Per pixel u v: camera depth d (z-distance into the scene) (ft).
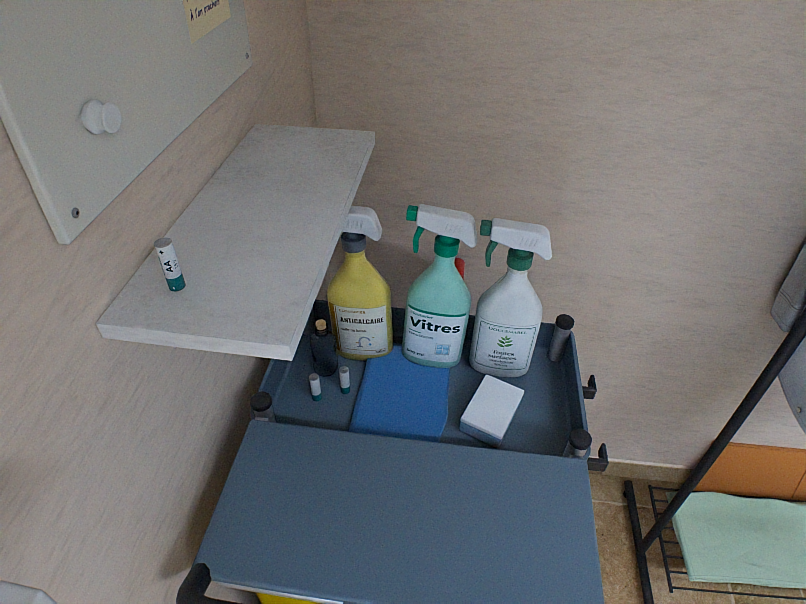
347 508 1.980
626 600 4.579
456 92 3.179
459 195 3.636
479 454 2.162
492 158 3.427
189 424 2.068
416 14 2.920
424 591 1.761
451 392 2.704
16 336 1.164
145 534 1.797
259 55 2.384
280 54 2.646
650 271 3.827
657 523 4.447
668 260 3.745
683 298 3.944
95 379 1.464
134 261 1.601
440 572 1.809
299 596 1.798
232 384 2.470
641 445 5.169
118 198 1.490
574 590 1.764
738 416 3.414
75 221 1.268
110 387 1.537
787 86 2.878
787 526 4.574
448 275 2.458
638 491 5.375
